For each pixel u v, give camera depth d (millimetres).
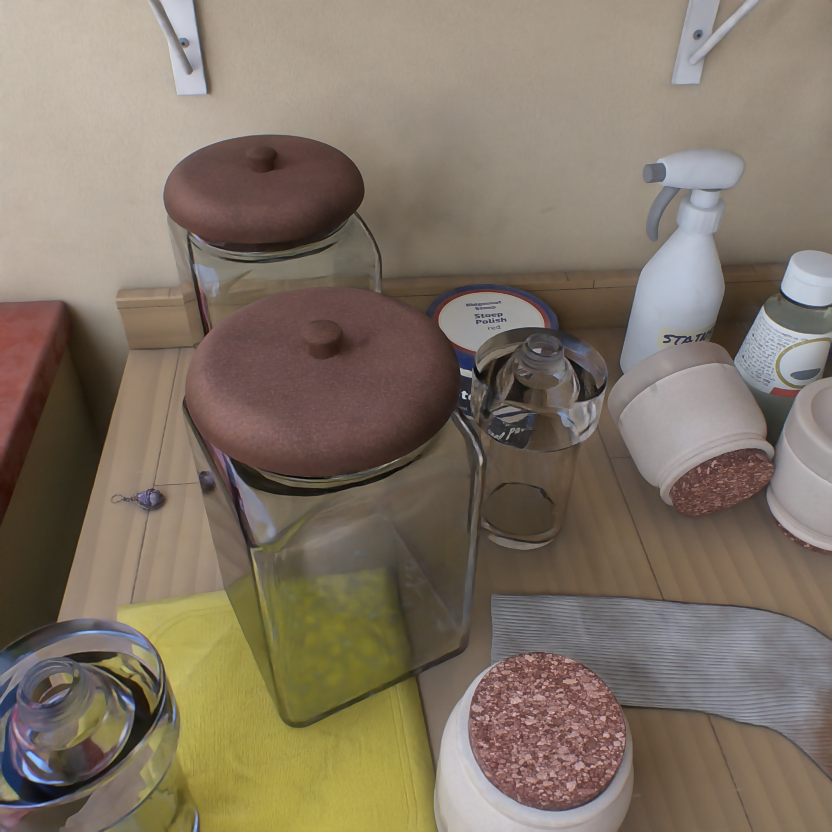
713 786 490
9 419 647
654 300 706
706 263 683
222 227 535
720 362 623
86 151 684
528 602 578
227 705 521
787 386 671
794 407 593
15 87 645
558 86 687
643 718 521
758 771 497
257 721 514
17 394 670
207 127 681
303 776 488
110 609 576
